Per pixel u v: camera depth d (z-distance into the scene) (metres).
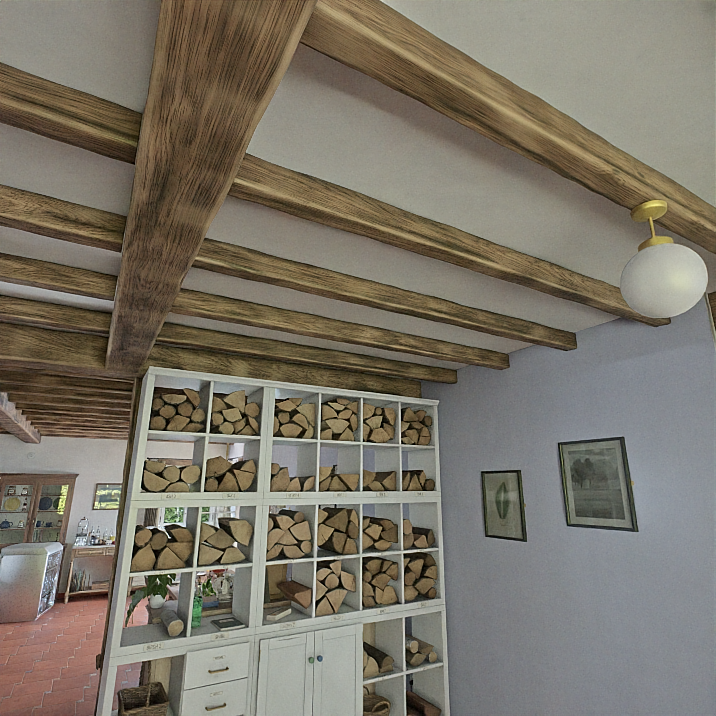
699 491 2.204
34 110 1.068
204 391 3.161
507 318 2.608
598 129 1.263
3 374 3.816
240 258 1.853
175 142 1.004
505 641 3.045
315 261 2.007
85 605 7.347
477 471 3.480
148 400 2.788
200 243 1.418
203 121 0.947
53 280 1.992
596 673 2.504
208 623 2.864
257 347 2.990
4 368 3.393
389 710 3.167
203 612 3.023
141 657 2.473
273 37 0.764
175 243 1.416
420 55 0.938
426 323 2.769
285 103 1.179
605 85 1.124
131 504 2.615
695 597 2.158
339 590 3.132
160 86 0.860
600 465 2.643
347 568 3.381
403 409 3.840
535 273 1.918
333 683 2.939
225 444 9.517
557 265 2.013
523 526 3.023
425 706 3.275
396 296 2.226
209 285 2.249
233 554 2.877
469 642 3.312
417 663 3.326
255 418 3.251
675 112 1.205
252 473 3.042
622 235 1.796
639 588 2.375
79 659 5.063
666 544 2.296
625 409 2.570
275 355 3.044
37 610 6.535
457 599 3.473
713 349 2.237
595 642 2.532
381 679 3.119
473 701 3.205
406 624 3.948
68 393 4.490
